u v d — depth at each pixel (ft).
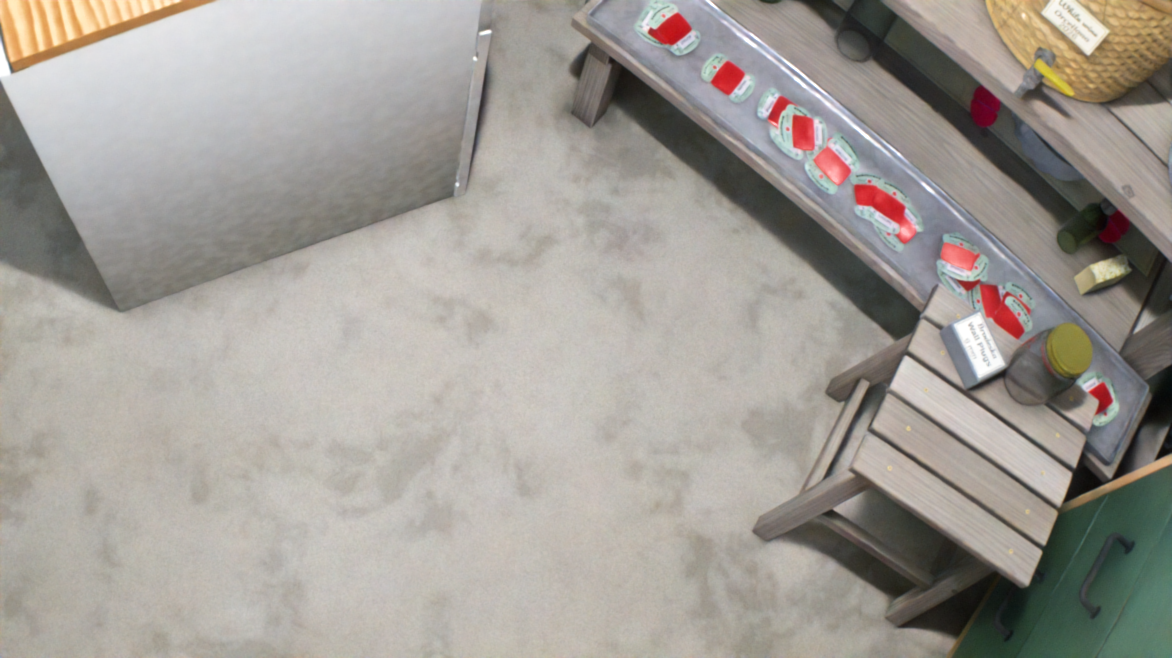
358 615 6.073
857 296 6.796
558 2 7.348
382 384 6.482
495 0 7.327
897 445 4.969
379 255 6.724
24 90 4.317
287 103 5.212
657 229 6.864
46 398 6.358
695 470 6.408
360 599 6.100
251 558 6.140
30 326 6.487
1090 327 5.685
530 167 6.951
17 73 4.202
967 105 6.171
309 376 6.476
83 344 6.469
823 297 6.782
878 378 5.988
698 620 6.141
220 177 5.587
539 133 7.028
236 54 4.700
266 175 5.752
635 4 6.208
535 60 7.195
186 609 6.033
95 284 6.587
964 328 5.014
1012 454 4.971
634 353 6.610
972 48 5.017
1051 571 5.273
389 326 6.591
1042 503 4.901
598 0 6.218
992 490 4.911
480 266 6.732
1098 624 4.343
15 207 6.718
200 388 6.423
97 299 6.558
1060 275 5.862
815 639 6.127
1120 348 5.743
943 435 4.985
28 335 6.469
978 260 5.786
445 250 6.753
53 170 4.922
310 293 6.631
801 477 6.422
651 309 6.700
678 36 6.091
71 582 6.041
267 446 6.339
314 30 4.762
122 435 6.315
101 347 6.469
